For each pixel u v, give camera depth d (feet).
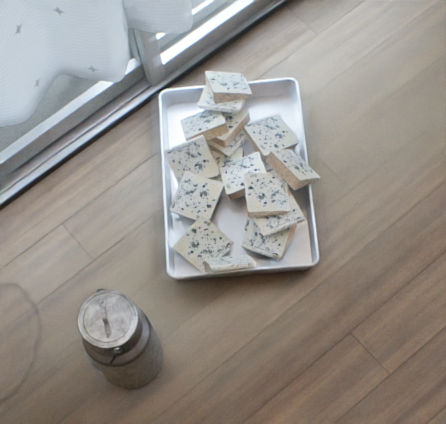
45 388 5.308
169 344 5.378
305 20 6.239
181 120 5.812
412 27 6.176
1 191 5.763
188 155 5.644
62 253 5.639
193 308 5.458
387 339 5.327
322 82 6.035
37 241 5.680
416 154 5.793
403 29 6.173
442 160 5.768
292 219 5.377
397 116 5.908
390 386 5.218
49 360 5.374
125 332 4.627
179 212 5.602
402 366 5.260
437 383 5.211
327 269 5.515
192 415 5.206
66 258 5.625
